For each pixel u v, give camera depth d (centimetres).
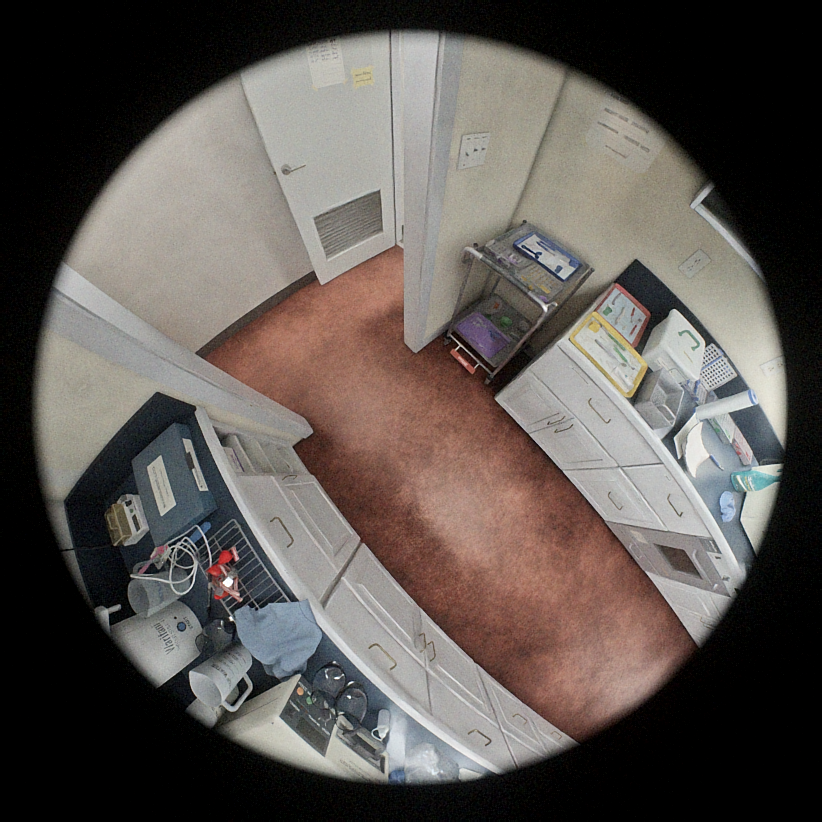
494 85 38.0
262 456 98.4
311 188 117.1
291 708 30.2
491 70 33.4
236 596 44.5
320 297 186.0
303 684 38.0
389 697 40.3
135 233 73.1
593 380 74.1
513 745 45.0
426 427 151.2
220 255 120.2
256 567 50.5
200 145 65.3
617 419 75.4
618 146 48.3
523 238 96.7
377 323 177.2
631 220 64.3
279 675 38.2
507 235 95.8
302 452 144.3
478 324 145.5
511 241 96.7
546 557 124.9
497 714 60.7
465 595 118.4
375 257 203.0
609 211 68.8
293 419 123.5
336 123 90.7
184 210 84.8
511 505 135.7
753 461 59.4
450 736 36.2
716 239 42.4
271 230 132.1
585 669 97.1
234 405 76.9
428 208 67.9
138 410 47.6
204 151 69.0
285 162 94.4
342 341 171.4
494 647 107.1
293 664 40.3
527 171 80.0
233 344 170.6
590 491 117.5
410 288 112.9
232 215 106.6
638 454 74.6
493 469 142.9
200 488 52.9
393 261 201.3
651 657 93.2
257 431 103.1
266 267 151.5
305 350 168.7
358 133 102.7
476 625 112.2
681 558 90.3
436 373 163.9
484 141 55.1
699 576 68.0
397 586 106.8
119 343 33.3
